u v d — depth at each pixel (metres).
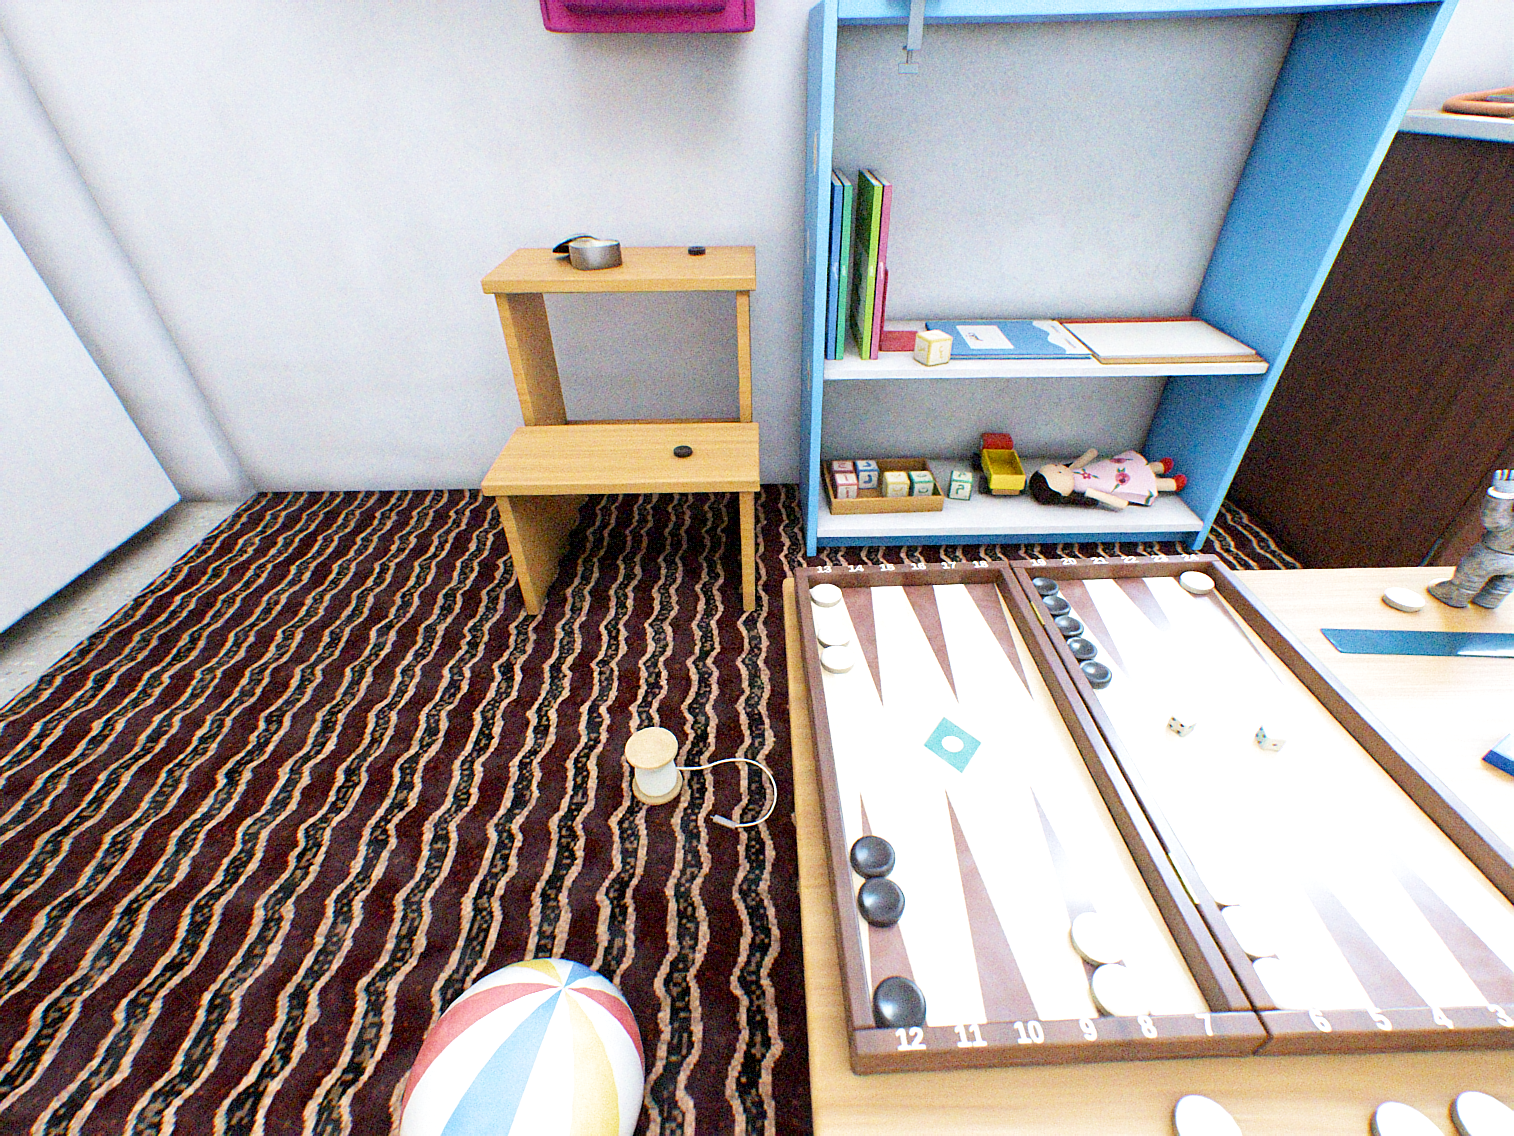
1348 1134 0.331
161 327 1.213
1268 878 0.421
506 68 1.013
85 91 1.026
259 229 1.133
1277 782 0.475
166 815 0.818
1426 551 0.997
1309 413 1.198
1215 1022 0.343
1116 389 1.317
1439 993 0.371
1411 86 0.837
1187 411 1.246
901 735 0.510
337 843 0.786
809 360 1.082
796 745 0.515
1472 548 0.616
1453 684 0.560
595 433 1.076
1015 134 1.065
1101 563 0.650
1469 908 0.407
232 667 1.014
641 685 0.981
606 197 1.114
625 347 1.260
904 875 0.423
